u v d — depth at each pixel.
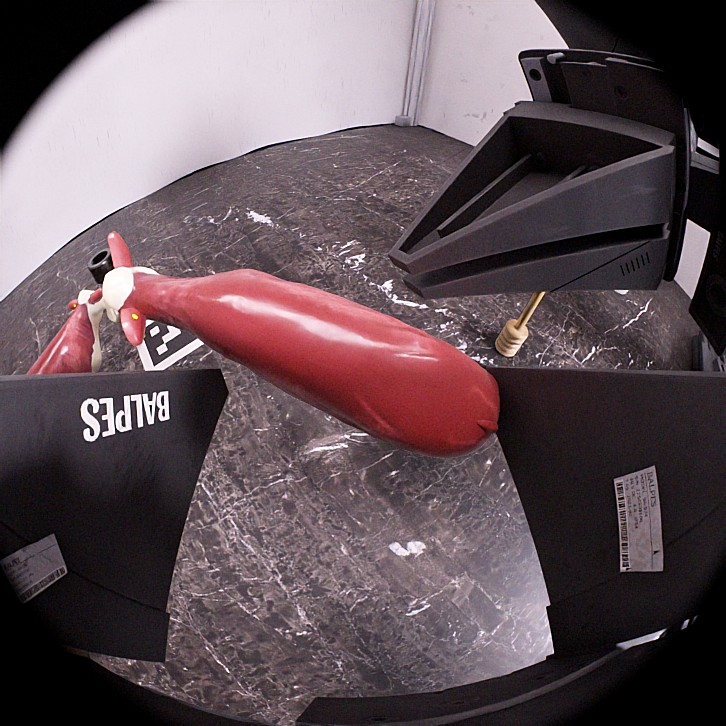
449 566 0.154
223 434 0.192
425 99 0.594
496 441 0.201
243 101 0.393
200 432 0.079
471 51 0.414
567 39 0.068
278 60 0.361
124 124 0.271
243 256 0.293
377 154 0.481
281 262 0.289
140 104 0.267
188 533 0.152
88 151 0.258
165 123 0.328
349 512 0.171
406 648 0.124
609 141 0.055
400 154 0.490
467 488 0.182
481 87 0.470
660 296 0.340
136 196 0.377
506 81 0.424
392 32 0.414
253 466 0.182
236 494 0.171
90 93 0.186
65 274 0.280
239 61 0.322
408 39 0.445
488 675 0.109
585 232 0.069
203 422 0.081
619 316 0.292
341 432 0.199
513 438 0.078
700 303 0.077
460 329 0.255
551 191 0.063
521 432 0.074
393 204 0.368
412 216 0.353
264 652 0.117
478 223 0.077
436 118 0.617
